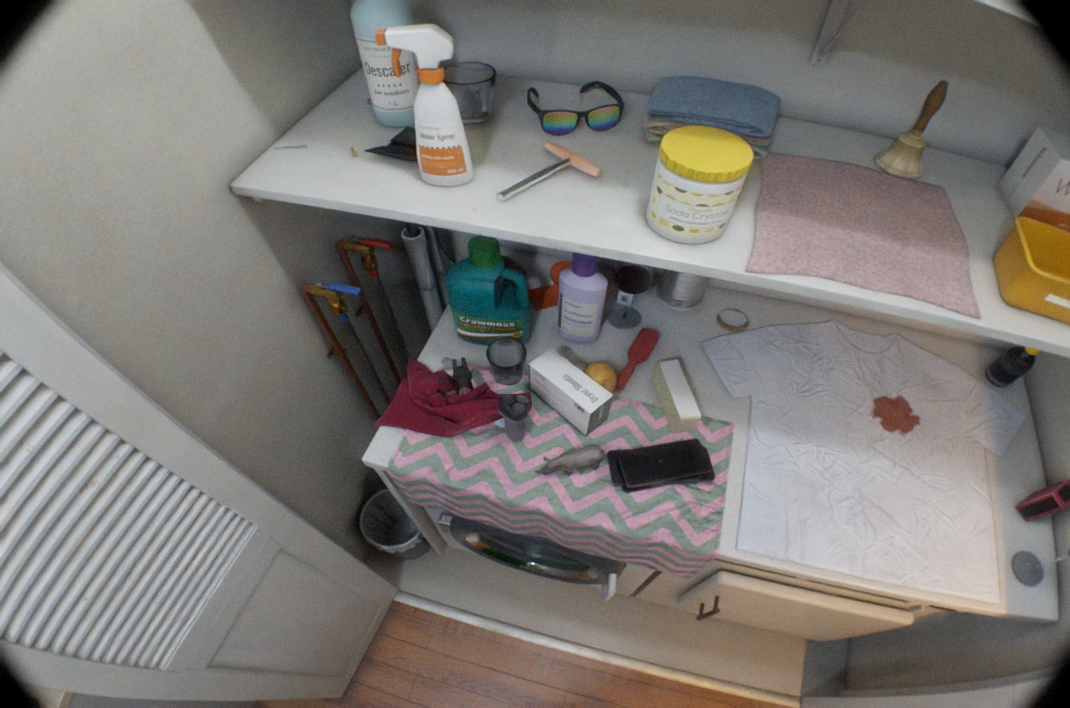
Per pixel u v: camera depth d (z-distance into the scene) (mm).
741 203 752
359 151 838
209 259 803
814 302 1234
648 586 1442
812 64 817
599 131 866
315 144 854
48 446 480
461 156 738
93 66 527
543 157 821
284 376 1076
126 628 633
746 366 1138
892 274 661
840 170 799
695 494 972
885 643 1366
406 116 861
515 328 1114
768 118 769
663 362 1068
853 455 1010
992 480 973
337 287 984
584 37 890
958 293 642
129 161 619
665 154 621
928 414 1062
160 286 725
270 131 849
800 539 914
